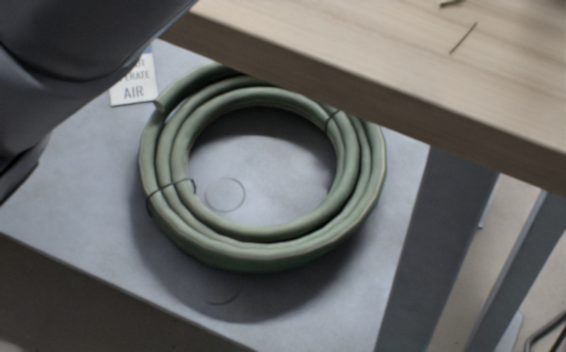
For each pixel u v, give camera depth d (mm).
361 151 1182
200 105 1219
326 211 1122
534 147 456
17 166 378
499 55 483
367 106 491
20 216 1155
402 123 489
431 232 659
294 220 1131
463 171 583
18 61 319
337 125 1205
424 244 677
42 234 1142
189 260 1127
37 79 322
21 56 314
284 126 1247
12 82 320
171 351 1291
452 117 466
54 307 1324
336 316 1089
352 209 1125
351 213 1115
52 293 1336
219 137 1233
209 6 498
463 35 491
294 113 1260
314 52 481
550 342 1314
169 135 1181
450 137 480
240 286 1108
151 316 1320
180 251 1133
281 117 1255
